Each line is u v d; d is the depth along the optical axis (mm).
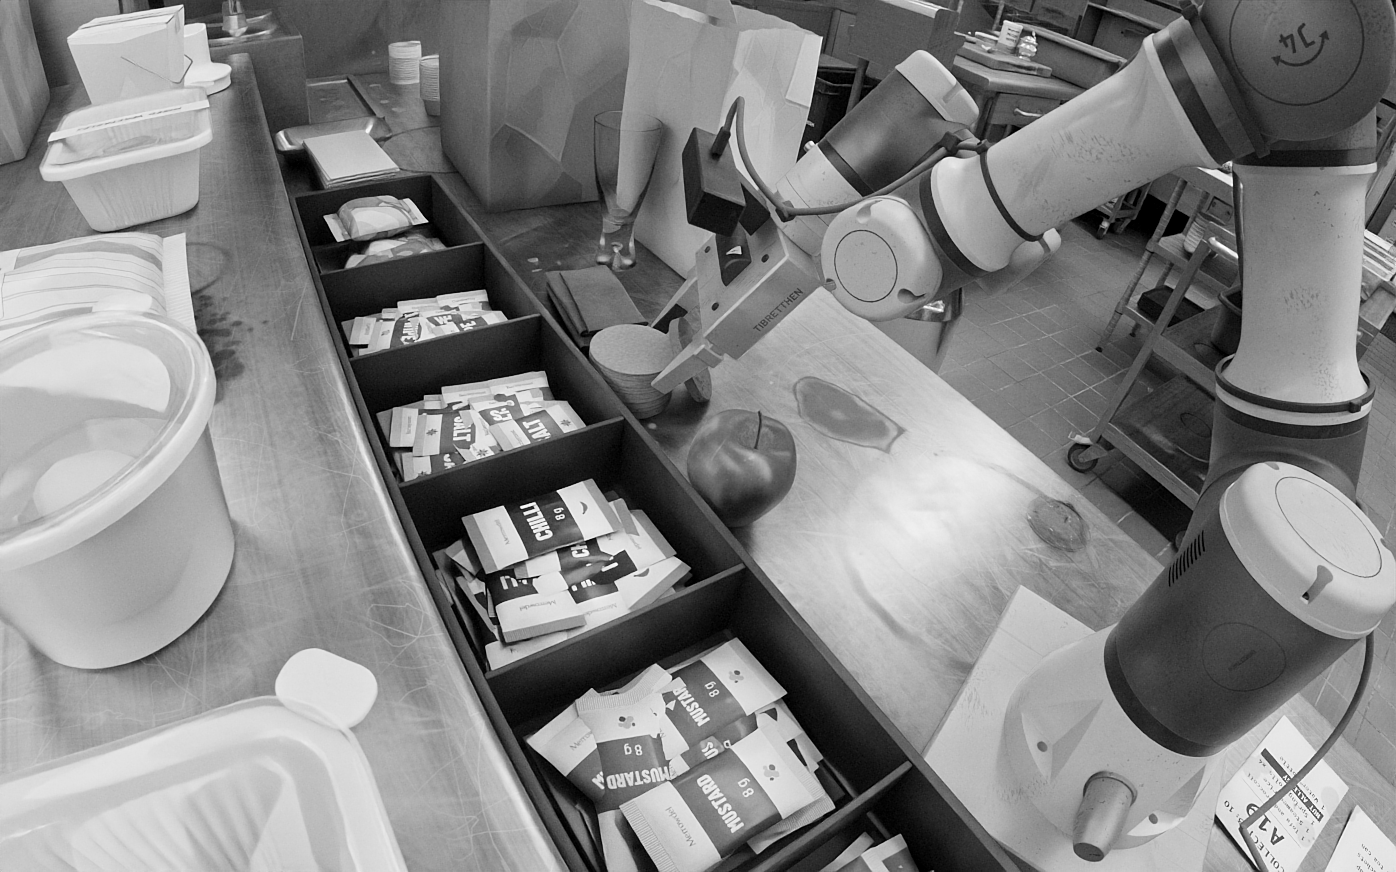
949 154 410
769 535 493
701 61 614
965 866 289
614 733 333
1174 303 1661
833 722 351
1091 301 3130
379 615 230
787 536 494
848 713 337
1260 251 296
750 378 630
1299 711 424
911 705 404
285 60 865
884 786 294
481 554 393
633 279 734
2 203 418
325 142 789
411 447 464
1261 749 396
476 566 398
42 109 568
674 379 528
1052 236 402
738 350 494
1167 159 248
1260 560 237
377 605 233
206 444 202
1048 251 405
